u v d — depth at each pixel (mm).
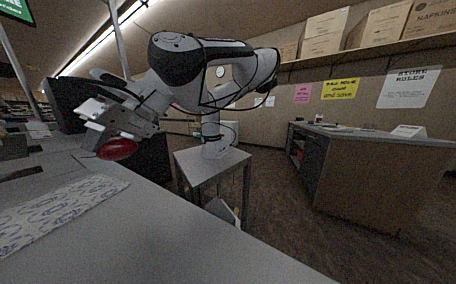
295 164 1678
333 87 1933
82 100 946
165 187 1259
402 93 1606
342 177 838
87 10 1765
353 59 1711
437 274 592
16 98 7813
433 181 640
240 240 159
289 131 2332
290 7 1677
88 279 120
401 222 743
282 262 136
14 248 145
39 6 1708
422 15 1215
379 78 1673
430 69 1457
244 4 1639
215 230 172
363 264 628
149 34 2288
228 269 129
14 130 1758
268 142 2704
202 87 205
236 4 1640
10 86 7217
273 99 2425
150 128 253
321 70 1955
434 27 1200
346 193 850
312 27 1598
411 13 1243
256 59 263
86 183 278
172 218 191
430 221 889
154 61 144
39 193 246
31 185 272
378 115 1764
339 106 1954
